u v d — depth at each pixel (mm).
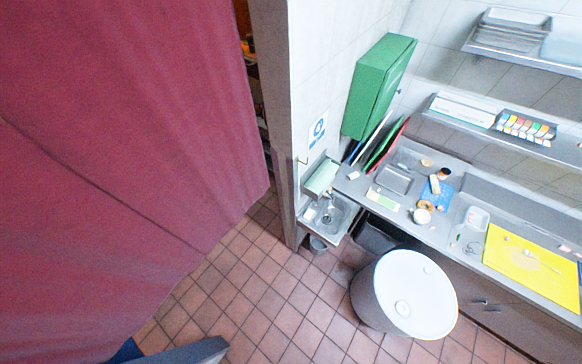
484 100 1153
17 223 353
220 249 2081
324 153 1112
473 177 1428
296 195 1084
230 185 818
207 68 496
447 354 1576
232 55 535
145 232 584
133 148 448
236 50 539
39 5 265
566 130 1036
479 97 1157
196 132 558
